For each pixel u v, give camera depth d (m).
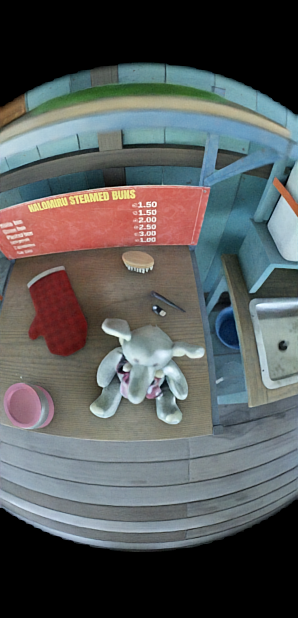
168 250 0.710
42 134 0.132
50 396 0.508
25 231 0.586
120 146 0.491
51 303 0.610
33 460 1.067
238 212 0.780
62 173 0.554
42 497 0.911
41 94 0.261
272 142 0.135
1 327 0.598
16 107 0.141
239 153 0.513
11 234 0.586
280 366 0.734
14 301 0.638
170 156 0.527
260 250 0.625
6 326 0.599
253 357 0.643
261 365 0.625
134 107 0.120
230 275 0.783
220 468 1.050
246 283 0.757
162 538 0.734
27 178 0.539
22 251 0.670
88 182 0.646
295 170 0.374
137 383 0.370
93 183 0.653
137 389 0.357
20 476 0.980
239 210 0.769
